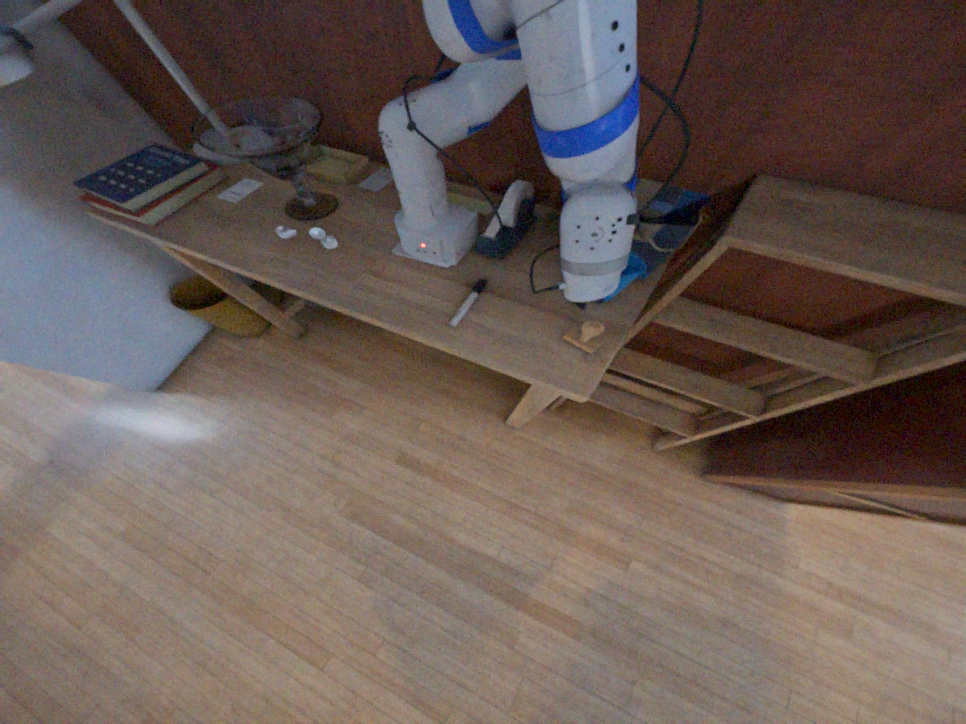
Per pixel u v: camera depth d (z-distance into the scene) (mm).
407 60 561
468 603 1014
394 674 941
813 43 365
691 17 385
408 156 441
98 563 1091
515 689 920
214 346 1475
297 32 595
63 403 1365
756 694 902
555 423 1269
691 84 439
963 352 491
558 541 1085
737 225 467
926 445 615
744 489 1098
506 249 631
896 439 665
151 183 686
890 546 1053
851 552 1048
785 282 655
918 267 423
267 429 1289
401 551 1083
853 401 785
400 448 1241
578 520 1112
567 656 949
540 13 215
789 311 716
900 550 1047
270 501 1166
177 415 1327
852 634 955
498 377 1366
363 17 528
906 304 595
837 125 418
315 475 1203
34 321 972
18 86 797
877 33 342
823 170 466
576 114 249
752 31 375
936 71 349
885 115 393
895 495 635
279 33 611
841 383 649
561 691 915
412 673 941
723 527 1090
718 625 973
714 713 887
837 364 608
